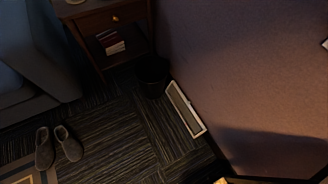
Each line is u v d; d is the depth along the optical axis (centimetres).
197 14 56.3
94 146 95.4
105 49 99.8
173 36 81.4
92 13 66.3
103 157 92.5
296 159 43.6
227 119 67.5
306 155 40.2
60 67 72.3
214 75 62.5
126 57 106.2
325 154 35.7
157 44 109.7
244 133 60.5
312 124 35.6
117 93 113.5
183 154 94.5
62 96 84.2
